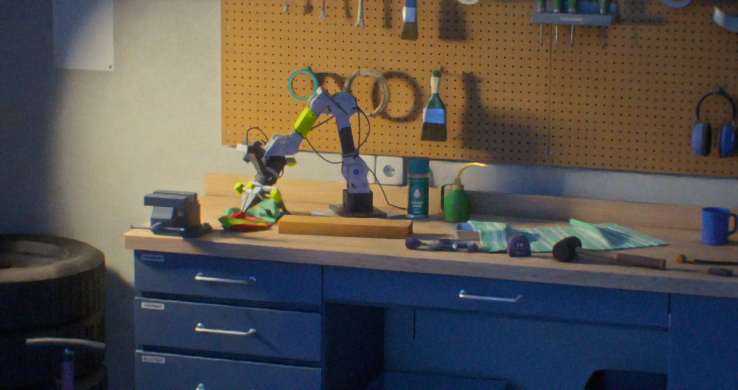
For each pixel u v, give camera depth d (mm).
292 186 6419
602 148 6120
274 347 5882
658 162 6076
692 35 5976
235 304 6193
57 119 6674
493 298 5614
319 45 6329
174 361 5987
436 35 6210
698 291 5460
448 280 5685
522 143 6191
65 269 6243
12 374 6206
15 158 6747
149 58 6536
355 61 6303
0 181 6779
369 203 6164
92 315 6432
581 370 6294
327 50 6324
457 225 5953
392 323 6453
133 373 6763
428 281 5703
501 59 6163
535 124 6168
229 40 6416
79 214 6714
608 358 6261
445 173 6308
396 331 6454
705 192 6075
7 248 6610
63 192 6717
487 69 6181
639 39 6025
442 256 5690
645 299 5525
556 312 5607
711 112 6001
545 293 5607
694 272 5527
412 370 6462
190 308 5940
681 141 6044
